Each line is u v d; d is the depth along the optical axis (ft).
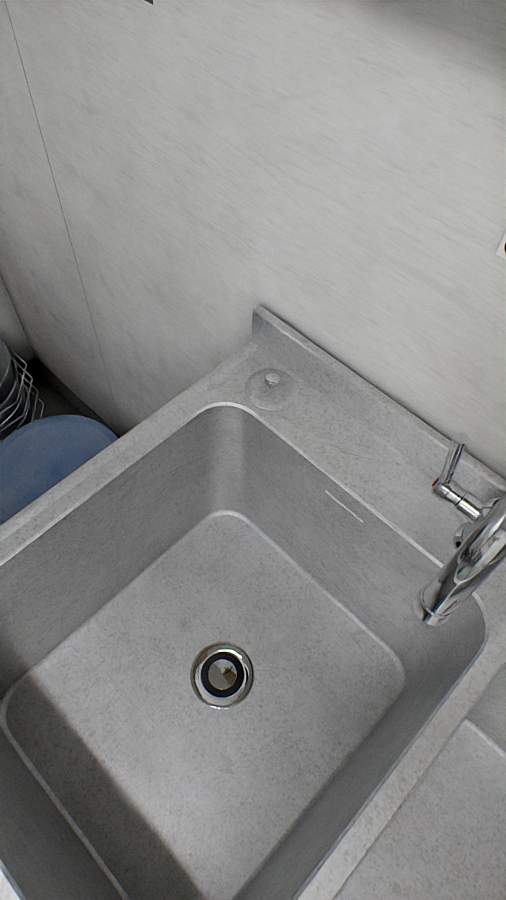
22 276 4.701
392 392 2.260
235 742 2.584
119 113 2.439
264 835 2.402
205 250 2.594
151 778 2.502
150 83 2.186
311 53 1.627
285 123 1.842
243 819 2.430
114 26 2.139
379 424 2.344
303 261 2.173
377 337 2.133
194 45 1.918
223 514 3.181
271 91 1.806
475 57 1.334
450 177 1.553
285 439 2.391
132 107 2.352
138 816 2.427
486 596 2.049
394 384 2.223
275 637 2.834
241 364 2.593
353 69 1.566
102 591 2.790
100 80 2.396
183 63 2.002
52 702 2.654
